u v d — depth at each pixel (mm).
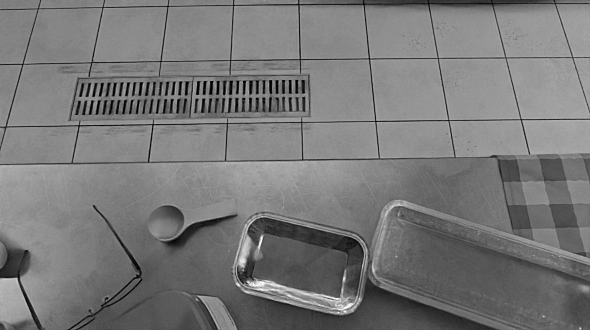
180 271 485
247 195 520
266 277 483
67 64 1597
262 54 1619
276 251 494
